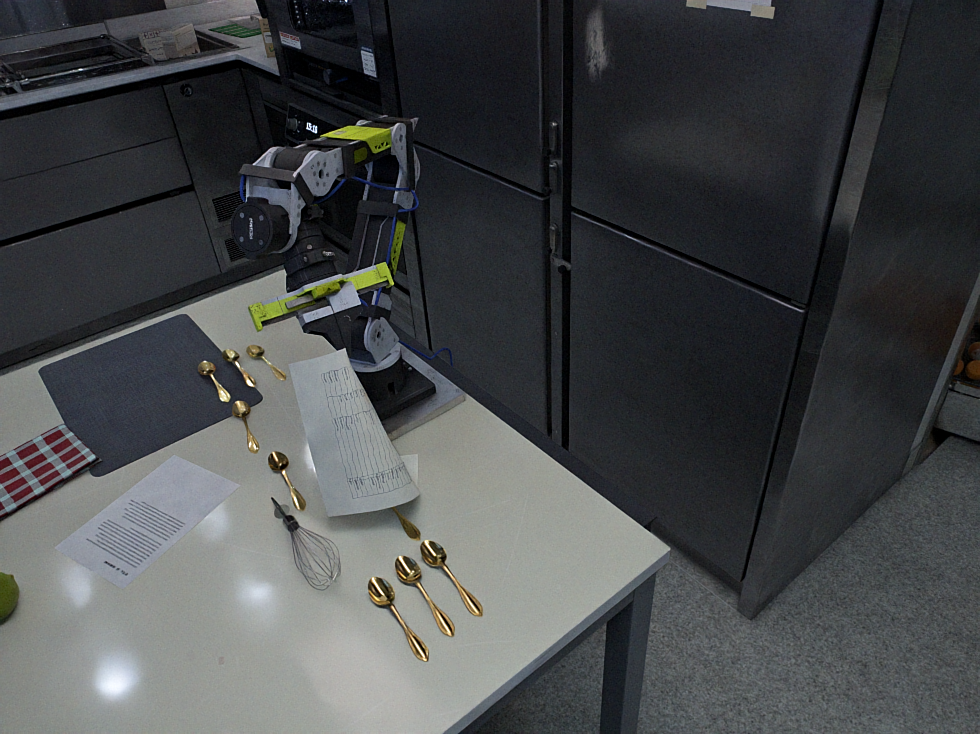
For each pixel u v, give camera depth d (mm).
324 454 961
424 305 2434
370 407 963
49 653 882
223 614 913
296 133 2558
